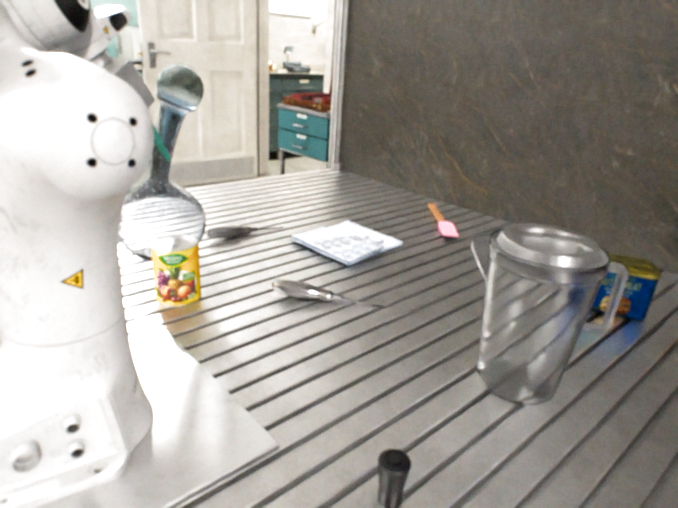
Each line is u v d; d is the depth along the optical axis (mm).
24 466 448
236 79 4004
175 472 499
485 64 1309
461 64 1362
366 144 1702
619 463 574
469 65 1345
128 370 519
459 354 743
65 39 641
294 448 565
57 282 427
